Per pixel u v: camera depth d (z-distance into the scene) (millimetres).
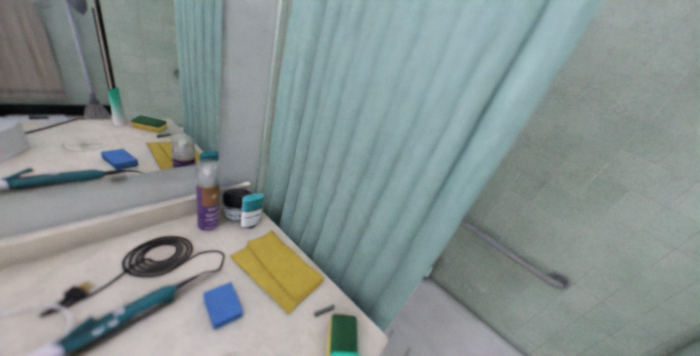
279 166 768
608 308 1019
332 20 525
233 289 567
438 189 487
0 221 448
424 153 474
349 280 707
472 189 441
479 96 399
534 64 349
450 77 417
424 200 501
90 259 543
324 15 554
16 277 474
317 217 722
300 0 590
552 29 331
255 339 523
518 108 371
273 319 568
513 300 1240
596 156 926
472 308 1385
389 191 543
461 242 1327
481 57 389
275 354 513
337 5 512
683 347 911
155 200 639
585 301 1061
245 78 643
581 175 965
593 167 938
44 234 494
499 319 1308
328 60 559
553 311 1144
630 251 936
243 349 502
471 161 429
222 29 546
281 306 594
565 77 922
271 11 603
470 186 438
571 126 946
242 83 644
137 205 612
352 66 521
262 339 527
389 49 467
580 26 318
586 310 1067
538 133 1012
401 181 519
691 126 778
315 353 539
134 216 604
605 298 1017
